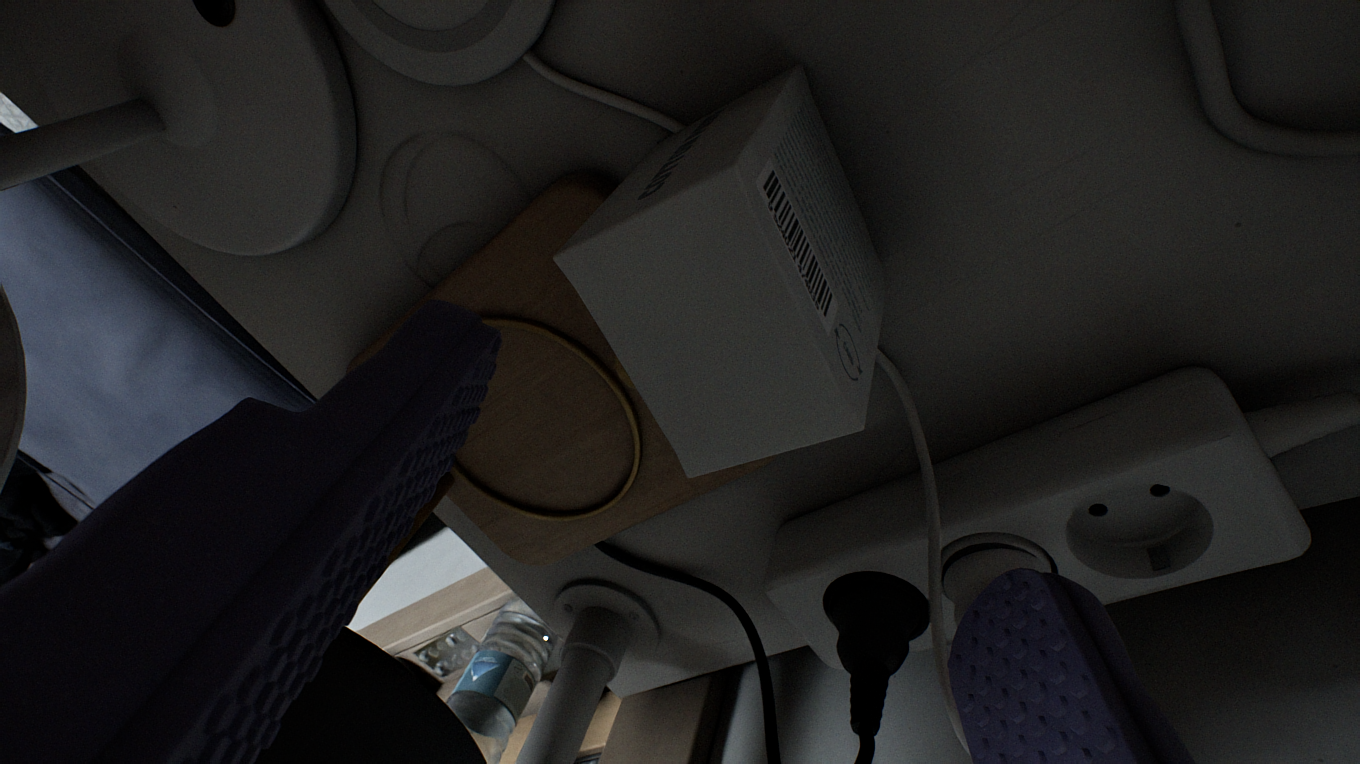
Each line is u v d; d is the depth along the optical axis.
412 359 0.096
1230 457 0.235
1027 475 0.269
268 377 0.998
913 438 0.285
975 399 0.292
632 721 0.475
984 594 0.129
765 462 0.318
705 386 0.206
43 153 0.265
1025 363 0.279
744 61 0.251
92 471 1.113
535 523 0.381
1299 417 0.247
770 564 0.332
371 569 0.092
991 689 0.119
